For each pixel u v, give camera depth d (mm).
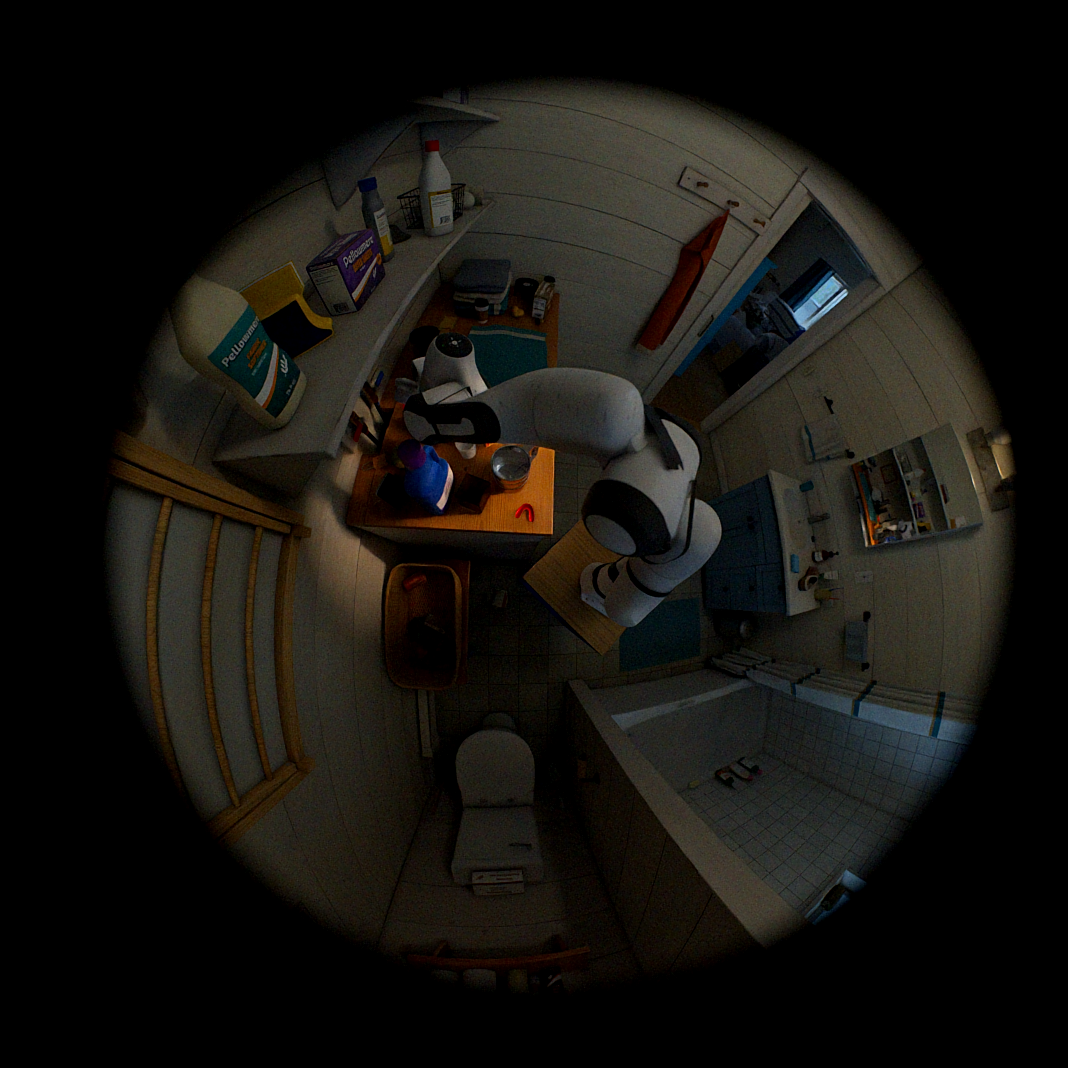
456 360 339
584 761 838
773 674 1163
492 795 875
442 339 320
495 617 1499
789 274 2259
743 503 1440
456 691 1349
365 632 727
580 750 1112
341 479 583
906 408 519
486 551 1212
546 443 287
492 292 770
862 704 545
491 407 273
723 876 194
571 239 727
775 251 2275
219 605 201
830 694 717
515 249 771
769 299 2679
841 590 984
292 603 368
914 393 450
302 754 290
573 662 1540
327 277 197
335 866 214
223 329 80
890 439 652
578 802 1025
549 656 1518
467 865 509
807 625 1187
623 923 310
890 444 657
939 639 363
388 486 563
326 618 525
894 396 569
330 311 260
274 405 191
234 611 232
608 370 1609
